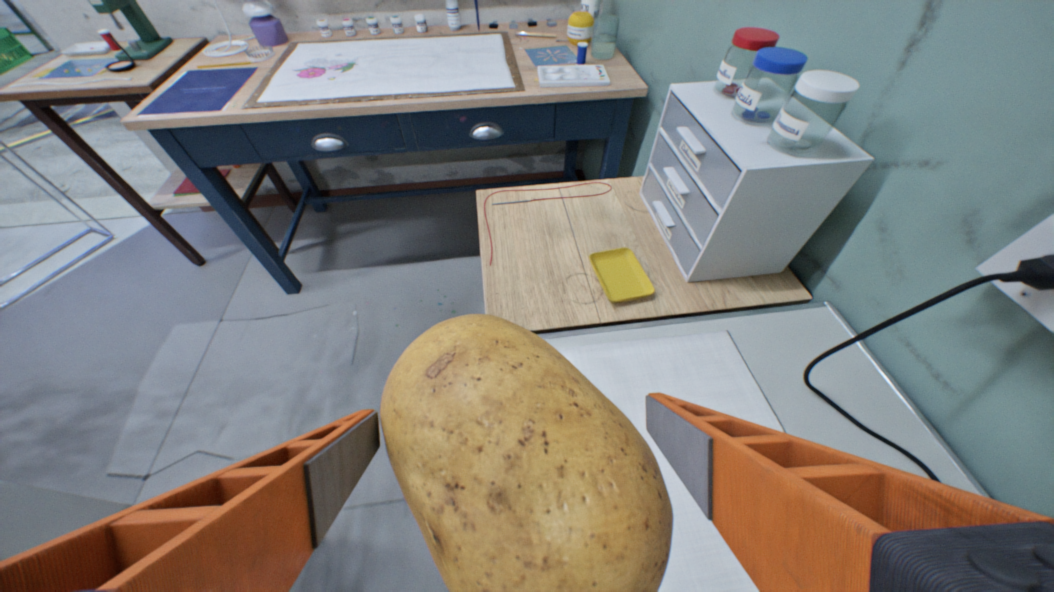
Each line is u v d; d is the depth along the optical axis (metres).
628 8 1.184
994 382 0.391
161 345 1.374
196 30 1.304
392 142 1.076
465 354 0.099
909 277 0.461
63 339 1.393
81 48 1.223
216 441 1.155
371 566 0.954
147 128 0.938
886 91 0.464
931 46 0.414
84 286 1.558
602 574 0.079
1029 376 0.364
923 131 0.430
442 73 1.077
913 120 0.439
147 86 1.056
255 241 1.288
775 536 0.057
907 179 0.451
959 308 0.414
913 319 0.462
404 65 1.116
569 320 0.558
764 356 0.495
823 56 0.543
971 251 0.398
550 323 0.555
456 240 1.722
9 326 1.432
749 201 0.478
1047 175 0.339
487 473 0.085
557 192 0.758
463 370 0.095
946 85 0.404
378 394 1.249
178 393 1.255
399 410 0.097
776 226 0.523
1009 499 0.389
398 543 0.985
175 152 1.017
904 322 0.472
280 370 1.307
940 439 0.426
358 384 1.272
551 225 0.694
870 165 0.493
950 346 0.426
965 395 0.417
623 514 0.084
